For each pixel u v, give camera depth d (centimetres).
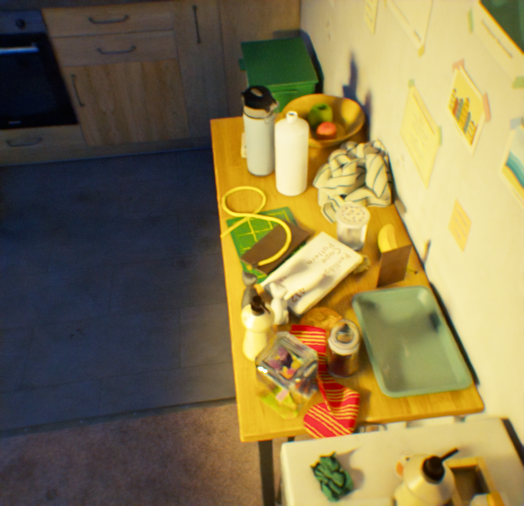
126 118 293.7
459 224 109.2
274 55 231.7
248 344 112.4
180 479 189.2
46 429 203.5
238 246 138.7
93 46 264.8
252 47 237.1
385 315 122.3
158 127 299.7
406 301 124.8
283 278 127.9
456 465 89.1
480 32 93.4
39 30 255.0
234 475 189.4
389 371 112.7
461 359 111.2
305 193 152.4
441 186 116.3
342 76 193.1
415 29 121.6
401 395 106.1
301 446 95.2
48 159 314.1
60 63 268.9
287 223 142.3
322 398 109.4
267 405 108.8
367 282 129.5
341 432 105.0
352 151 156.5
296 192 150.7
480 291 103.7
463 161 104.7
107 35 261.8
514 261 90.4
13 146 293.5
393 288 124.2
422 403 108.1
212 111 296.5
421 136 124.2
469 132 100.8
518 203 87.2
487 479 87.6
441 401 108.3
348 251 129.7
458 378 110.9
